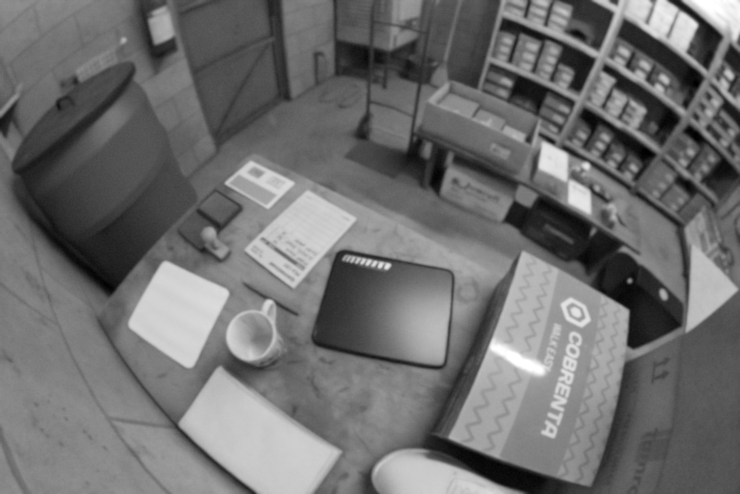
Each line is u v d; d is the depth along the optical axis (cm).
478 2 206.0
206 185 184.5
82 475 10.6
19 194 36.5
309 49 227.7
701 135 145.8
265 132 219.1
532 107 233.3
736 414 10.7
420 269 60.9
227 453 36.7
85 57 73.8
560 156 147.0
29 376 12.9
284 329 52.2
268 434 39.7
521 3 164.1
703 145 142.5
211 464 36.1
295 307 54.8
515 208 191.7
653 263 176.9
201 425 38.5
